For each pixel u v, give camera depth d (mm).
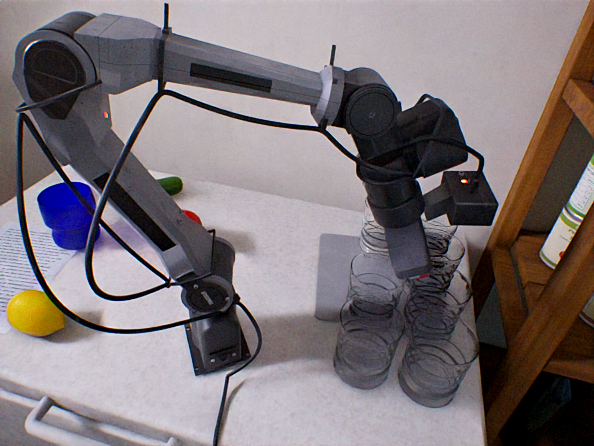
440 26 710
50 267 697
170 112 947
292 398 535
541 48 690
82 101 371
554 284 547
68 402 528
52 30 324
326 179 938
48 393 529
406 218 467
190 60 356
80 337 590
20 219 359
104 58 332
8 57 979
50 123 361
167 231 456
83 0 852
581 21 639
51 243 746
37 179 1187
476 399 551
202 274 480
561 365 594
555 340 569
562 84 662
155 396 526
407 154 432
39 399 547
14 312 557
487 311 1028
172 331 608
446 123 415
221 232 803
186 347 588
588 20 614
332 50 394
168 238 462
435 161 428
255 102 878
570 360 599
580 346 620
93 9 857
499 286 773
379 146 417
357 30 748
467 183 474
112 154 407
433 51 735
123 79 345
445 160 429
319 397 539
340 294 684
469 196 455
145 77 359
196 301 501
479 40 707
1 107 1071
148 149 1022
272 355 586
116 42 325
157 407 515
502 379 655
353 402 536
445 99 775
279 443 489
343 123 405
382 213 469
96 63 333
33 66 329
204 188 926
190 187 925
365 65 778
